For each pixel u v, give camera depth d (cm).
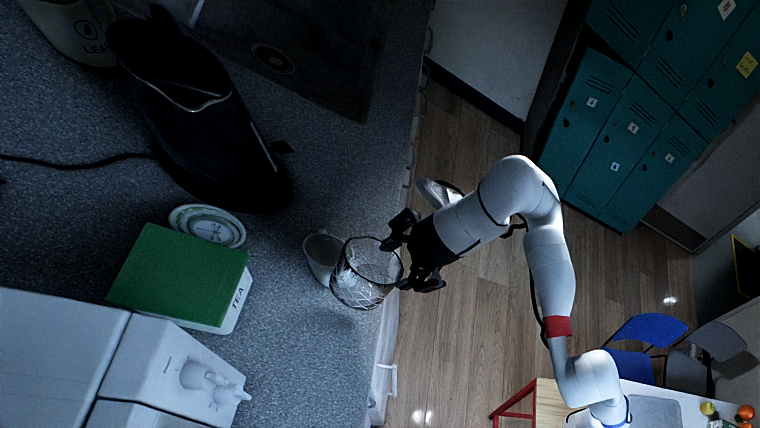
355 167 78.5
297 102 74.0
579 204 232.0
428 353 162.3
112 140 56.3
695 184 254.0
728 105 172.8
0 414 31.4
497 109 210.2
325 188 73.9
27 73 52.3
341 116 78.6
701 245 319.9
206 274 54.4
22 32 52.8
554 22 171.6
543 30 174.5
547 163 192.0
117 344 36.6
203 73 48.8
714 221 290.6
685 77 160.4
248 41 84.3
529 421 187.6
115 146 56.3
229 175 58.4
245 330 61.5
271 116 70.5
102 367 35.5
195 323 54.7
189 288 52.9
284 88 72.7
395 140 85.6
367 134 81.7
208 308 53.8
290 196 69.4
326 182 74.2
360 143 80.3
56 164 52.2
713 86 164.4
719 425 164.4
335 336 69.6
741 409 185.9
